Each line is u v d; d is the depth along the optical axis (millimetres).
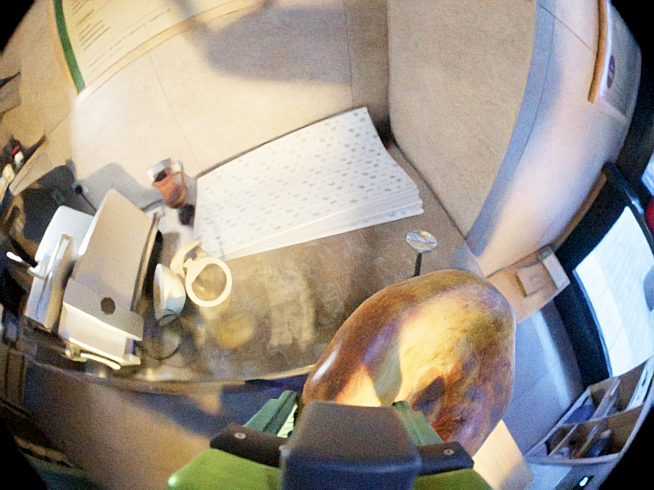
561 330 912
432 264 492
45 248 353
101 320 315
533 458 406
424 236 526
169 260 599
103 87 402
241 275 540
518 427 671
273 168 740
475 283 149
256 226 610
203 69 516
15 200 383
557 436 420
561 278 734
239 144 751
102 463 553
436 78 434
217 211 672
